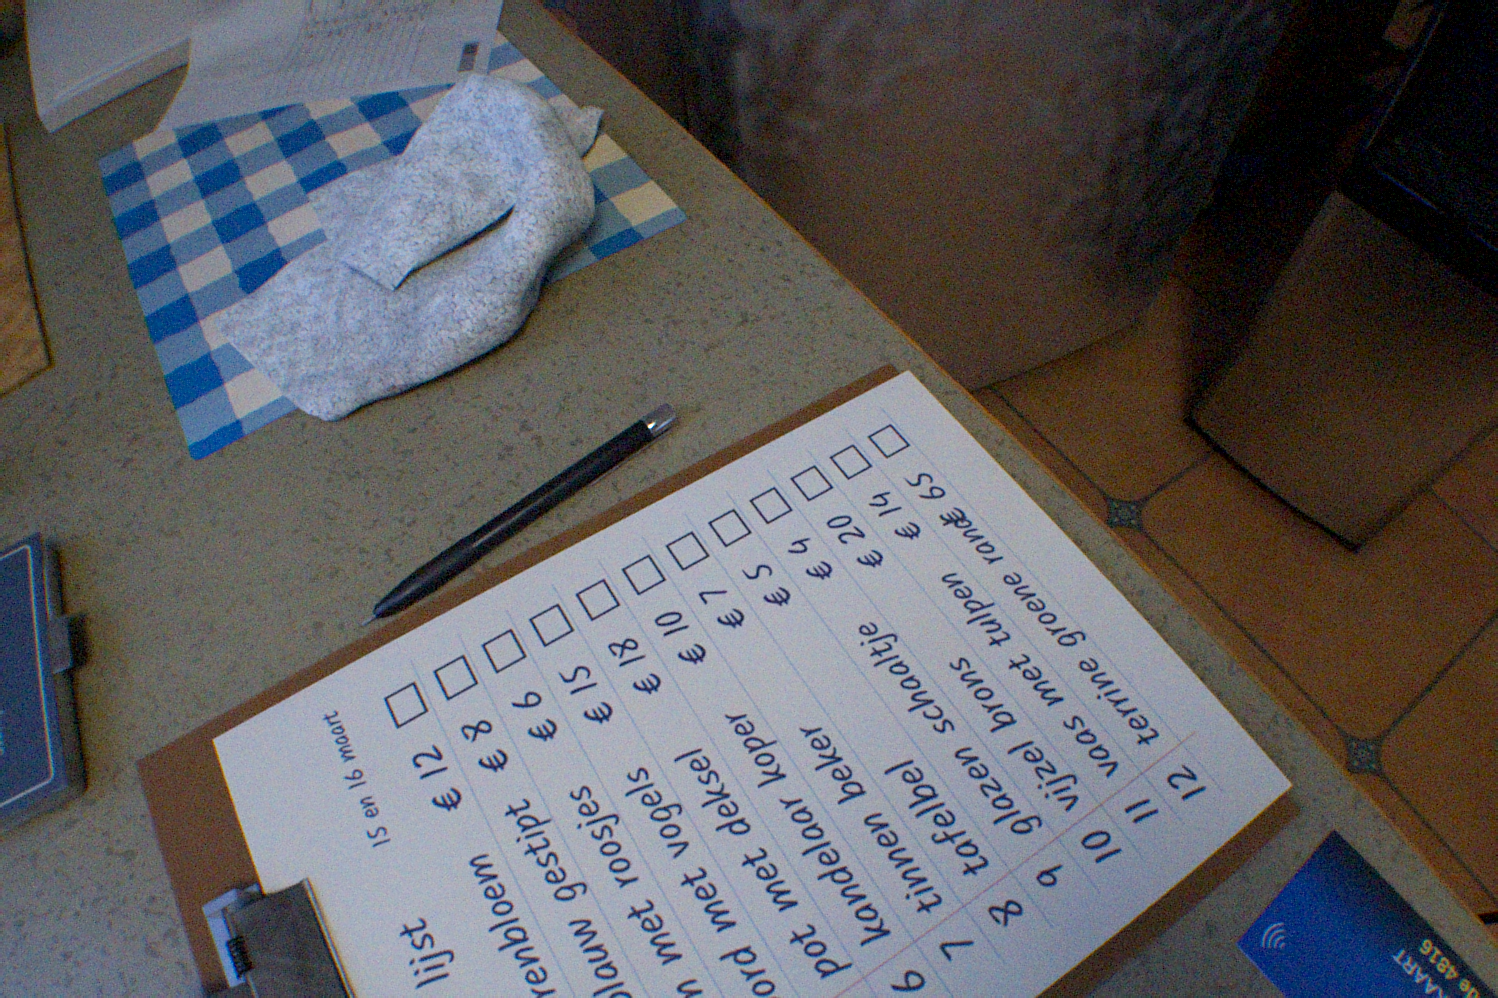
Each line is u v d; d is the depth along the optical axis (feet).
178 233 1.323
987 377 4.029
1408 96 2.559
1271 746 0.885
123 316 1.236
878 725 0.892
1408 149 2.690
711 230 1.283
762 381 1.138
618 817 0.850
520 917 0.804
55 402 1.154
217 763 0.882
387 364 1.103
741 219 1.294
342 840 0.840
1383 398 3.121
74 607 0.988
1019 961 0.778
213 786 0.870
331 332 1.160
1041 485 1.050
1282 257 4.726
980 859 0.824
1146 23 2.541
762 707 0.903
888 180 2.791
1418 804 3.203
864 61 2.376
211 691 0.933
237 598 0.991
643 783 0.866
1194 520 3.866
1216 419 3.894
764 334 1.178
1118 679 0.912
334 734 0.894
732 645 0.938
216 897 0.814
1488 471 3.988
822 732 0.889
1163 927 0.792
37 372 1.179
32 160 1.479
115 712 0.921
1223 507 3.898
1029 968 0.775
